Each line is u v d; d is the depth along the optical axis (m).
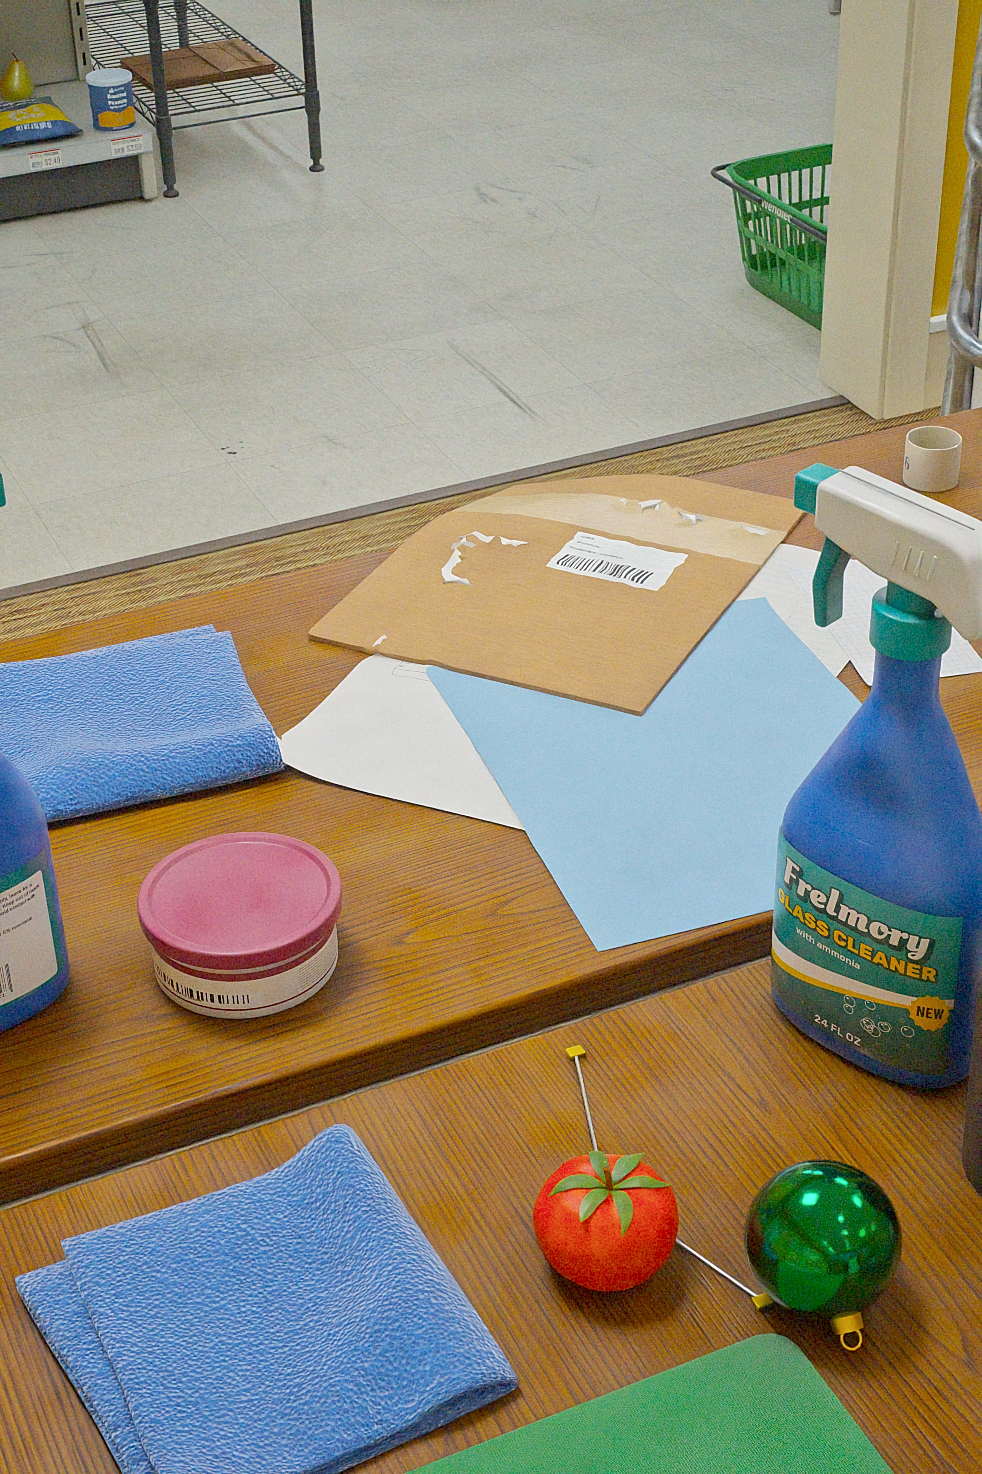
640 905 1.114
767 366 3.674
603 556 1.404
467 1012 1.050
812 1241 0.854
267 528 3.235
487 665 1.297
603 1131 0.981
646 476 1.501
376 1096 1.003
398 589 1.378
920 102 3.230
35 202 4.297
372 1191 0.924
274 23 5.396
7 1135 0.988
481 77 5.003
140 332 3.850
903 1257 0.916
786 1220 0.860
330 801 1.196
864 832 0.950
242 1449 0.829
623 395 3.593
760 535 1.419
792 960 1.013
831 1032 1.010
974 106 2.408
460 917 1.110
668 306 3.892
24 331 3.866
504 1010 1.057
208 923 1.044
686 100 4.834
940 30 3.184
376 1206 0.917
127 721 1.250
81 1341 0.876
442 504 3.293
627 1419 0.847
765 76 4.962
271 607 1.370
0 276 4.079
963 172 3.345
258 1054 1.028
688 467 3.375
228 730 1.213
